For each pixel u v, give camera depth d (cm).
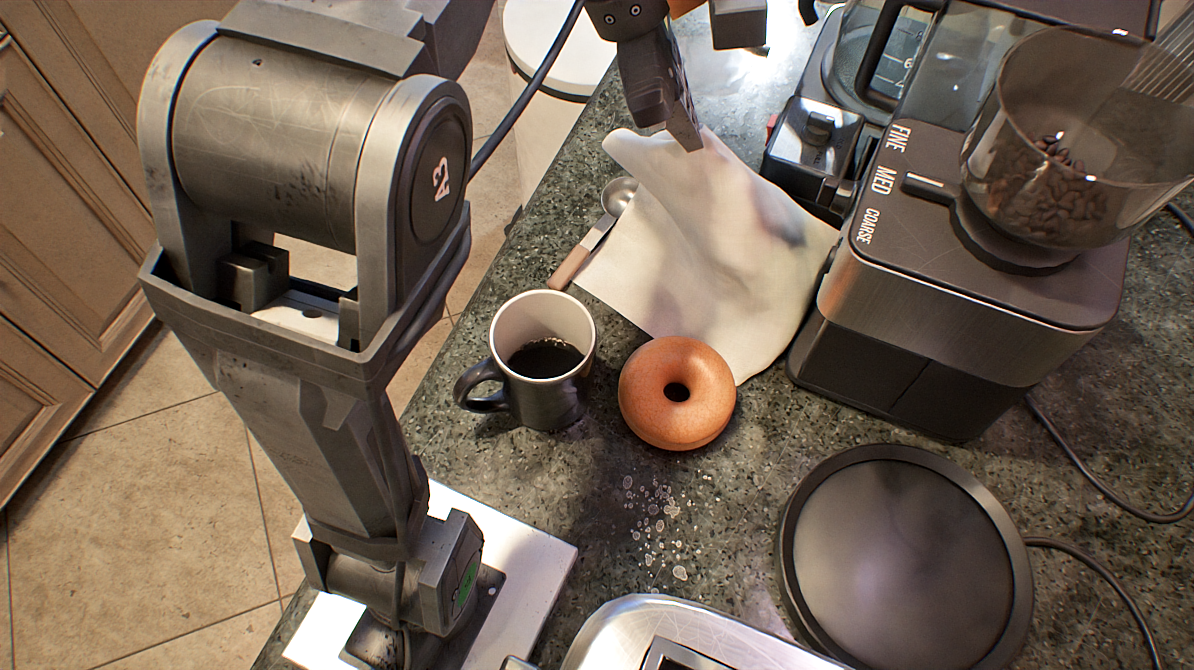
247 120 23.2
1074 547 61.0
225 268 27.7
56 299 141.2
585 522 62.5
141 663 142.8
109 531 153.8
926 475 62.5
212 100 23.4
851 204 57.5
